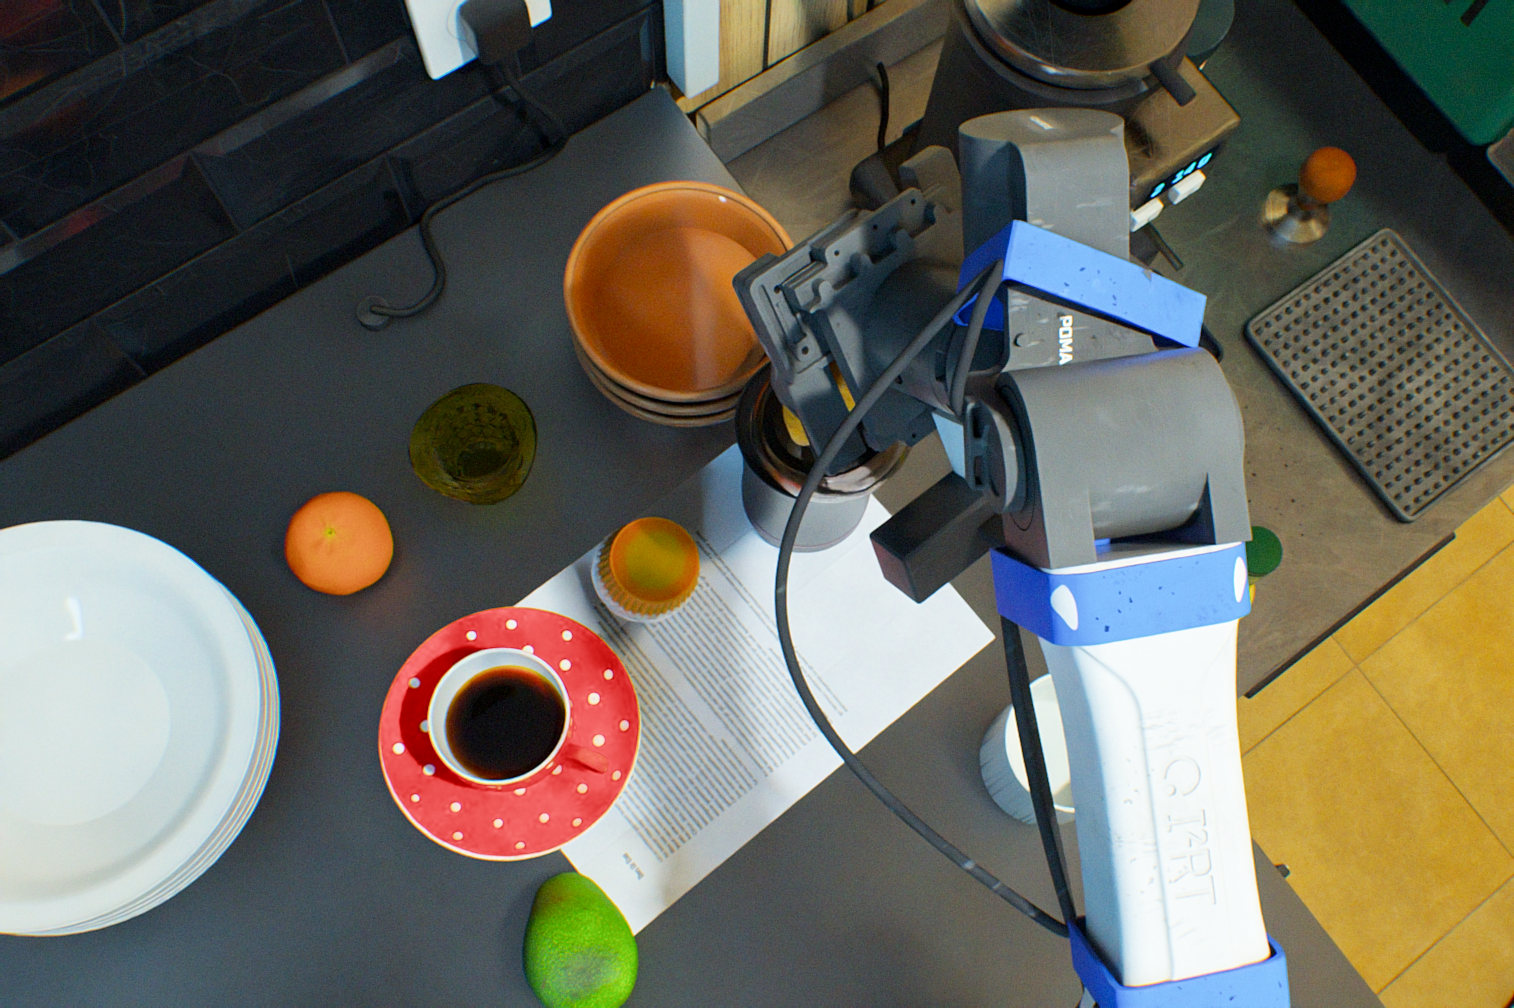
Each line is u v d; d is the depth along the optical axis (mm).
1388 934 2001
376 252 1051
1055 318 523
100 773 889
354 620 978
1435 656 2119
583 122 1099
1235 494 489
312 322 1032
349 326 1034
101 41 752
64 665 904
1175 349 540
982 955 958
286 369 1021
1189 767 490
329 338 1030
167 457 996
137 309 952
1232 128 952
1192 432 486
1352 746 2069
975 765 992
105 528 889
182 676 901
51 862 860
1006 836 981
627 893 946
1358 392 1216
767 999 938
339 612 978
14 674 900
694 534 1017
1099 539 505
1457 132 1301
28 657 903
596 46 1031
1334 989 975
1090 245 516
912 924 959
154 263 923
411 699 952
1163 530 509
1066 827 987
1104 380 491
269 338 1026
